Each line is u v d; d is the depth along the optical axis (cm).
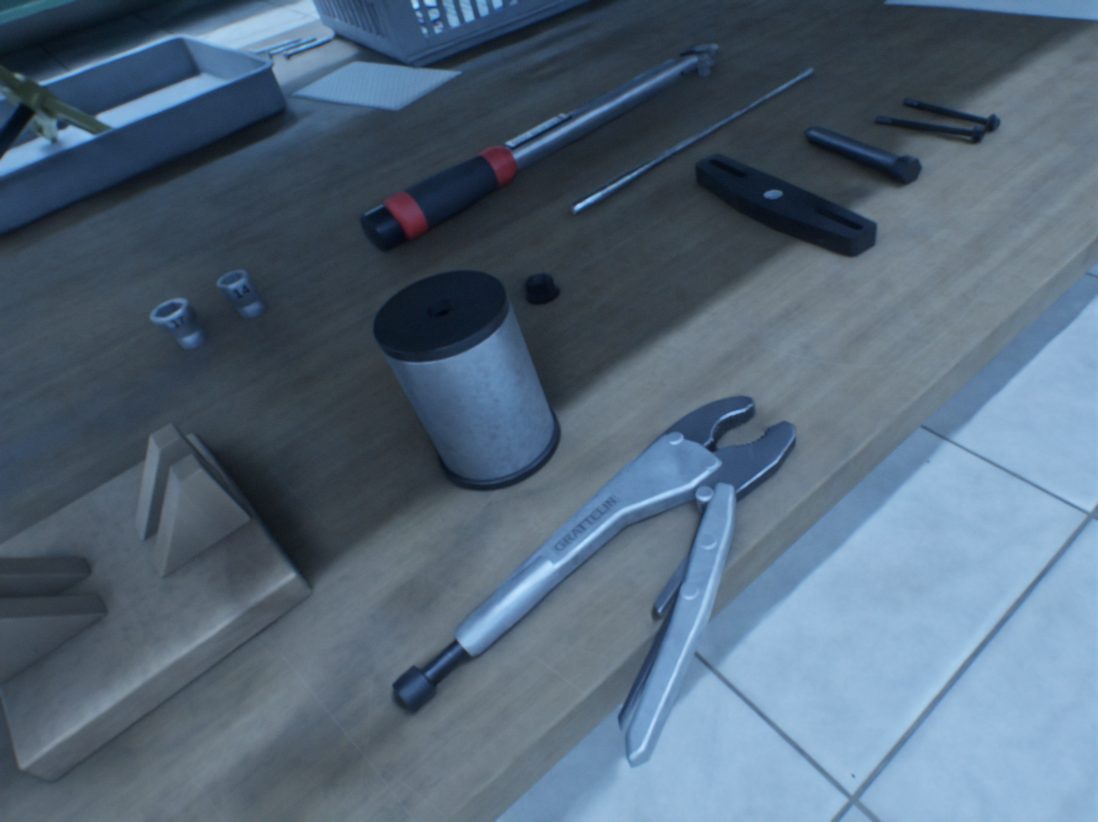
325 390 45.0
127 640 31.6
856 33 73.5
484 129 70.4
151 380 48.6
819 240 47.6
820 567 56.4
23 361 52.8
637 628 30.3
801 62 70.4
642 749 25.9
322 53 97.1
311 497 38.6
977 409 65.3
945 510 58.3
